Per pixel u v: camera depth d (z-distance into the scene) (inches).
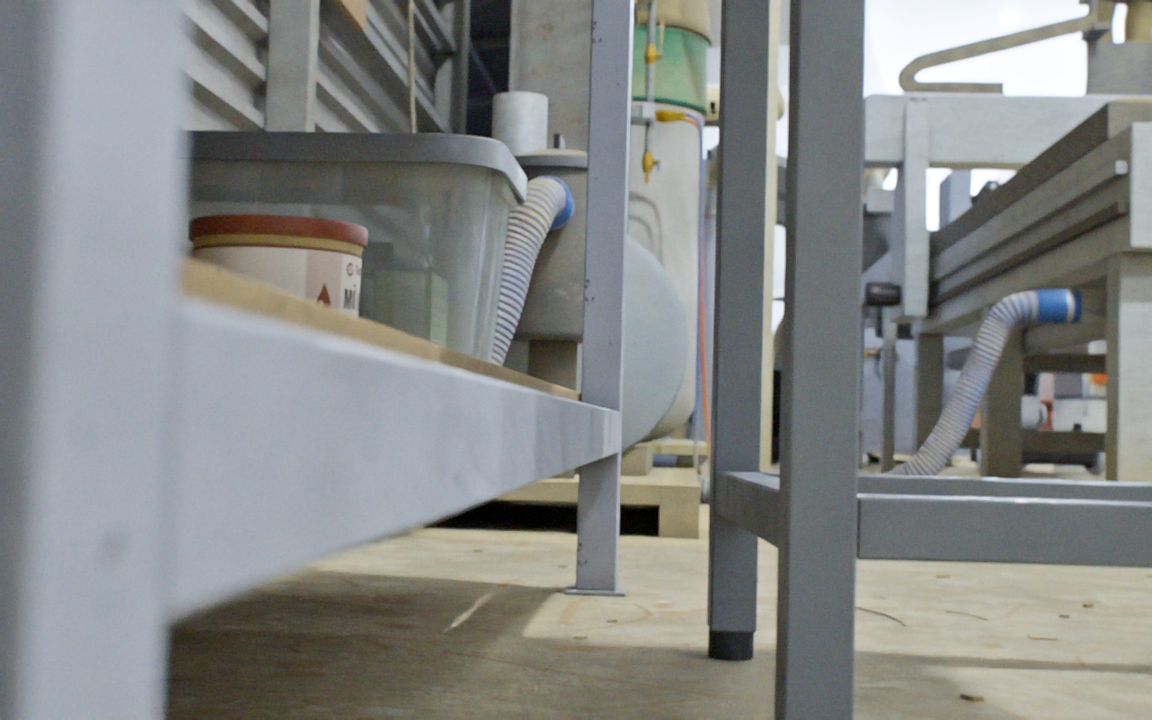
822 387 29.67
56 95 6.05
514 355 107.25
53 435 6.06
